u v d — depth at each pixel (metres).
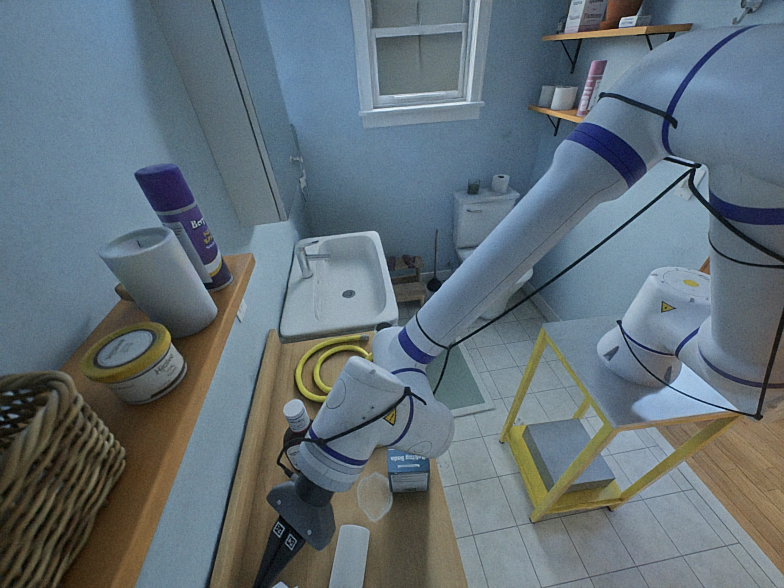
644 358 0.800
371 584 0.573
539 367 1.928
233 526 0.593
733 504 1.320
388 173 2.055
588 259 1.781
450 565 0.588
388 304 1.194
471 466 1.495
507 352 2.036
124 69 0.509
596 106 0.390
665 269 0.762
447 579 0.573
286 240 1.480
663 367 0.791
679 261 1.272
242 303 0.841
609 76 1.479
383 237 2.359
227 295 0.427
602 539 1.251
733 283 0.407
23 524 0.166
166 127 0.607
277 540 0.420
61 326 0.347
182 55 0.667
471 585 1.165
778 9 0.895
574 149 0.389
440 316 0.515
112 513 0.224
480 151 2.055
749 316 0.435
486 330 2.203
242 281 0.460
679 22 1.152
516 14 1.627
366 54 1.627
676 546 1.222
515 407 1.336
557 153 0.419
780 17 0.893
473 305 0.493
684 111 0.309
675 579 1.148
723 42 0.289
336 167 1.980
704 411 0.763
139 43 0.559
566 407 1.709
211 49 0.668
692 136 0.310
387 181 2.088
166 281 0.322
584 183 0.394
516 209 0.452
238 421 0.738
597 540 1.249
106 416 0.287
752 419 0.589
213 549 0.570
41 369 0.320
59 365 0.339
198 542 0.531
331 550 0.616
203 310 0.369
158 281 0.317
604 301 1.705
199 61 0.678
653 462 1.466
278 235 1.345
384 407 0.419
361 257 1.703
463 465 1.500
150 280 0.313
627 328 0.819
